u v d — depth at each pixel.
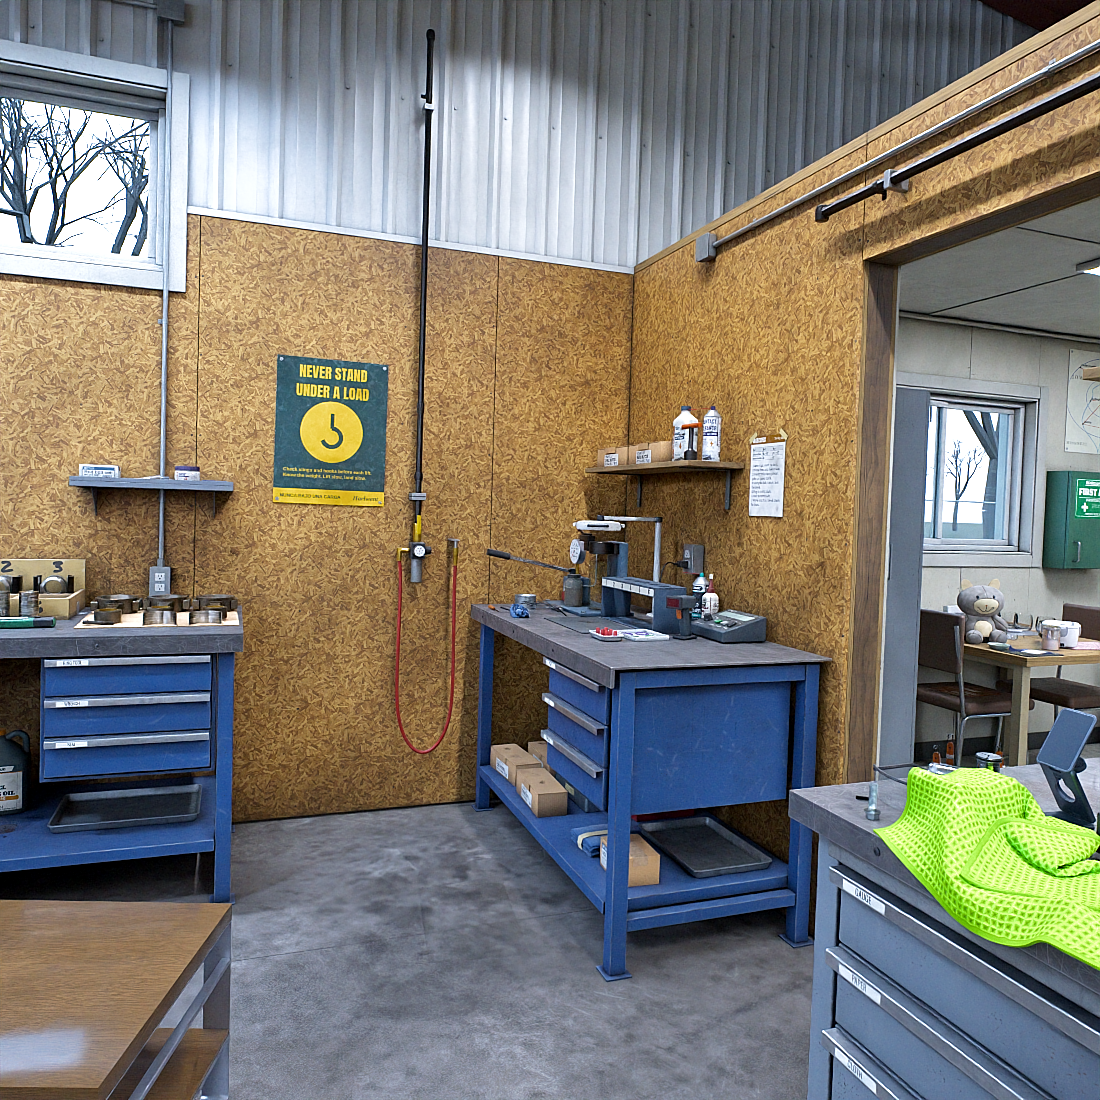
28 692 3.215
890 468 2.613
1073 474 4.836
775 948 2.631
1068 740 1.226
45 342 3.186
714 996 2.359
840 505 2.613
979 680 4.867
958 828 1.070
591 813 3.193
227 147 3.393
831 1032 1.275
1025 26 4.808
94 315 3.239
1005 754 4.853
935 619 4.081
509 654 3.875
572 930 2.705
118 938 1.714
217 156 3.364
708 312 3.367
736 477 3.158
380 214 3.612
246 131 3.415
